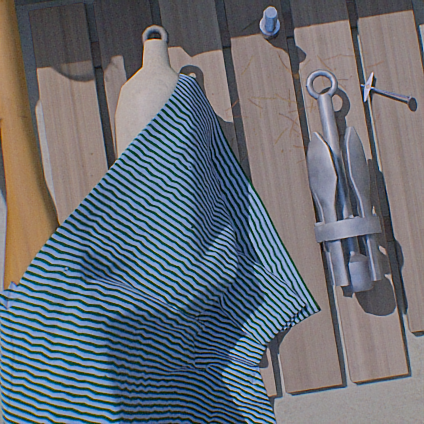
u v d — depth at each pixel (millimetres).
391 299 767
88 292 577
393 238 778
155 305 630
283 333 765
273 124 776
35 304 561
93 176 773
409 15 783
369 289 699
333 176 690
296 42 782
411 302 767
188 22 781
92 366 565
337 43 781
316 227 714
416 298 767
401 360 764
